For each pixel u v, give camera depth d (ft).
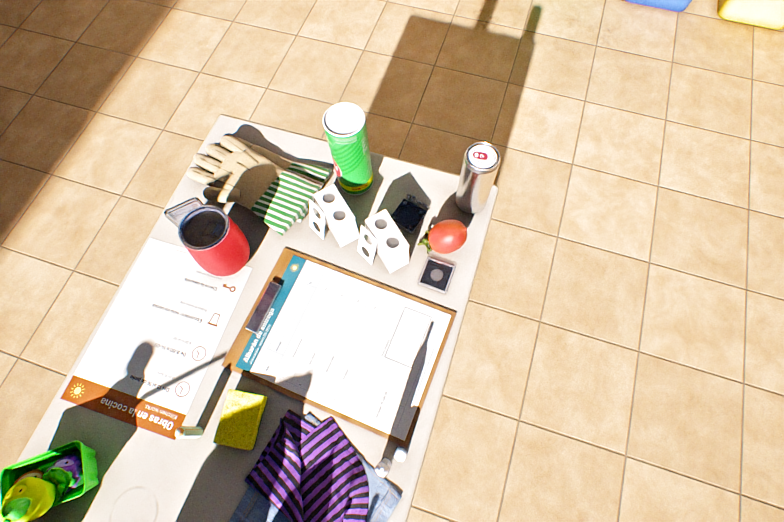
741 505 4.129
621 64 6.196
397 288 2.475
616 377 4.593
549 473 4.271
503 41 6.410
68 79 6.347
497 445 4.377
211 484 2.123
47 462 2.089
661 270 5.024
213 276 2.527
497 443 4.384
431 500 4.209
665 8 6.554
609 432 4.395
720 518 4.094
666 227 5.226
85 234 5.382
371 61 6.322
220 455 2.171
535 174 5.542
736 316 4.803
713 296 4.894
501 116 5.896
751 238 5.147
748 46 6.270
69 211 5.511
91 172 5.724
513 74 6.168
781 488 4.173
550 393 4.550
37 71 6.423
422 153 5.700
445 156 5.675
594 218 5.292
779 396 4.483
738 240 5.141
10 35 6.721
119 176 5.689
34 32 6.731
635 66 6.176
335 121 2.210
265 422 2.224
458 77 6.170
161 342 2.390
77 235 5.379
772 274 4.975
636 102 5.936
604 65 6.195
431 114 5.935
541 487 4.227
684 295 4.907
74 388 2.308
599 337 4.754
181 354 2.362
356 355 2.328
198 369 2.330
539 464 4.303
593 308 4.876
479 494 4.218
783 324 4.759
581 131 5.775
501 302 4.929
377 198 2.694
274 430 2.209
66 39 6.655
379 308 2.421
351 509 2.051
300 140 2.872
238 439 2.122
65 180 5.688
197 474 2.141
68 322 4.964
